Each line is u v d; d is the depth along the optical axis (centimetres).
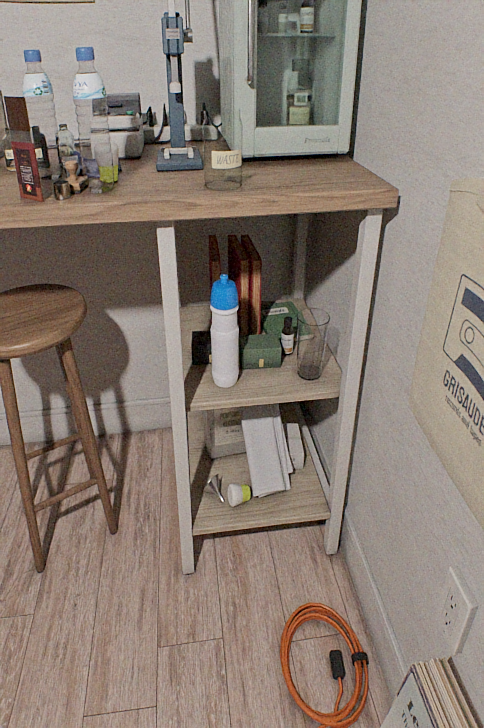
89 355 165.2
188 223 149.4
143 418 178.2
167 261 91.4
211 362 125.3
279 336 134.0
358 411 121.2
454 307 69.7
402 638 101.7
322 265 145.0
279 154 106.1
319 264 148.1
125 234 148.4
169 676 110.8
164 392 176.0
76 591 128.3
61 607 124.6
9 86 126.5
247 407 135.8
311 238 155.7
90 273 152.4
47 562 135.5
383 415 105.8
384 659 109.1
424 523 89.5
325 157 112.1
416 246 86.7
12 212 80.9
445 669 79.6
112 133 109.7
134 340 164.9
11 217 81.2
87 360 166.0
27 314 115.5
